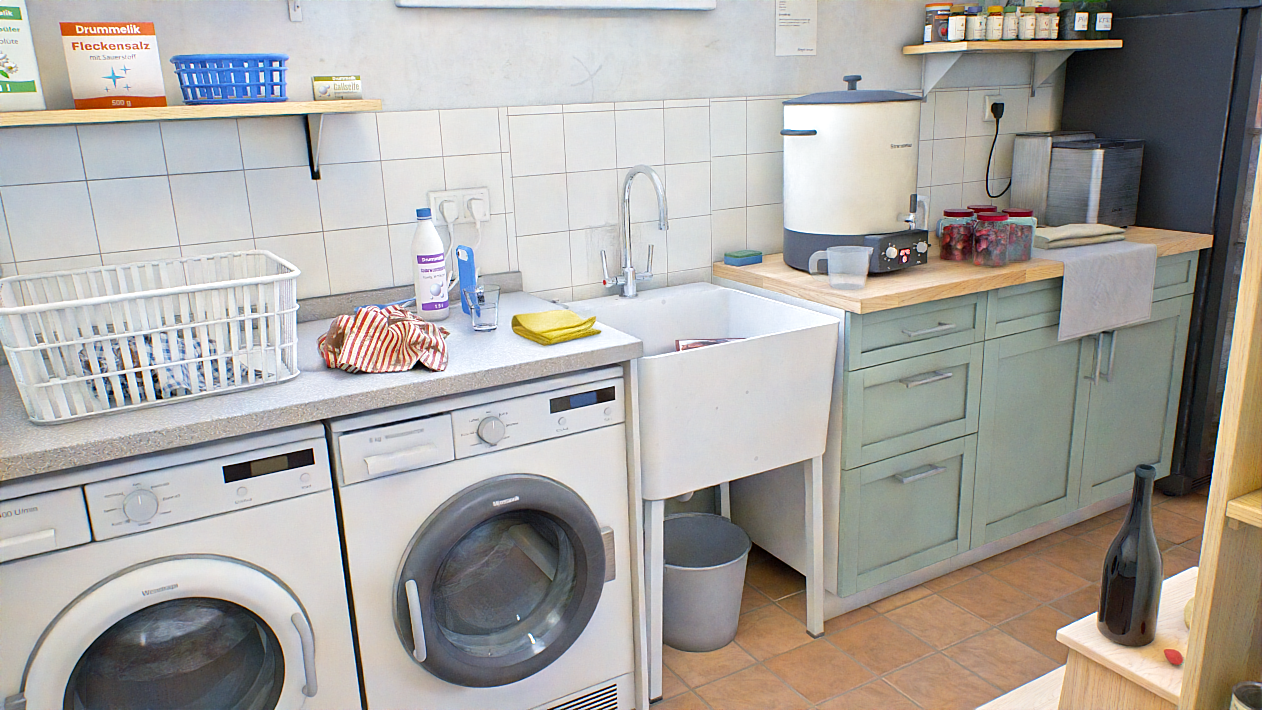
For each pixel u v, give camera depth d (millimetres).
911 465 2445
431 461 1759
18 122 1601
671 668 2330
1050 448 2746
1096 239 2746
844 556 2394
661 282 2617
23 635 1481
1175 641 1518
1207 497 3155
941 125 3019
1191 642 1228
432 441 1751
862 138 2325
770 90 2662
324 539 1693
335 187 2122
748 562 2835
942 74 2875
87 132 1862
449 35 2179
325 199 2117
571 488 1935
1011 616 2500
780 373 2130
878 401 2342
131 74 1705
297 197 2086
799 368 2156
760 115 2659
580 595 1962
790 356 2131
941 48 2741
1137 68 2994
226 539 1606
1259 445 1168
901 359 2346
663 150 2526
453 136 2231
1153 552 1466
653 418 1987
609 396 1925
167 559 1573
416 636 1730
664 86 2490
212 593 1571
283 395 1612
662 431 2006
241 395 1620
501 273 2376
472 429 1787
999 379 2559
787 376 2144
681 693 2234
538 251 2408
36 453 1390
